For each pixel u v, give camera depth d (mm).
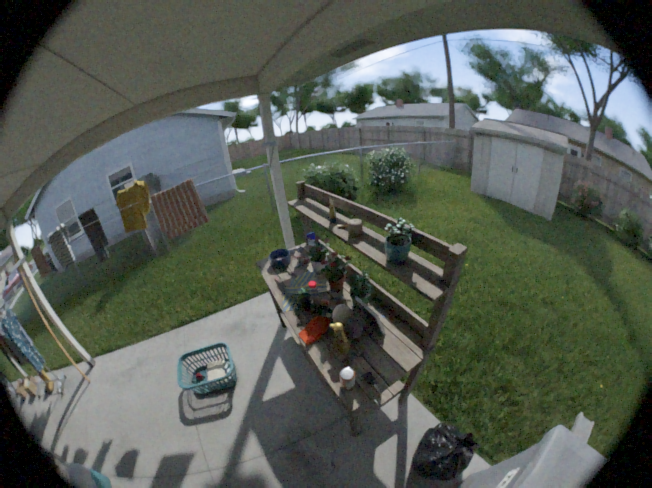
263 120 1736
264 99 1640
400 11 398
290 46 909
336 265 1237
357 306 1217
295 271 1620
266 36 794
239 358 1856
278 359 1844
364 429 1208
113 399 1134
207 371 1648
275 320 2285
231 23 560
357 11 468
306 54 834
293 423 1294
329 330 1120
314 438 1178
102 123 920
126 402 1172
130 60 453
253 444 1117
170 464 780
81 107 494
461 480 642
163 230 1385
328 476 898
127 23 209
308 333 1096
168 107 1235
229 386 1556
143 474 563
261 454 1047
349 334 985
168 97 1193
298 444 1136
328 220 1304
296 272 1608
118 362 1589
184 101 1288
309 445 1128
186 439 1045
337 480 865
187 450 955
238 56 982
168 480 629
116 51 317
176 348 1920
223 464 922
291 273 1592
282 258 1781
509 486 204
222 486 743
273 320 2287
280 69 1115
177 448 943
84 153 908
